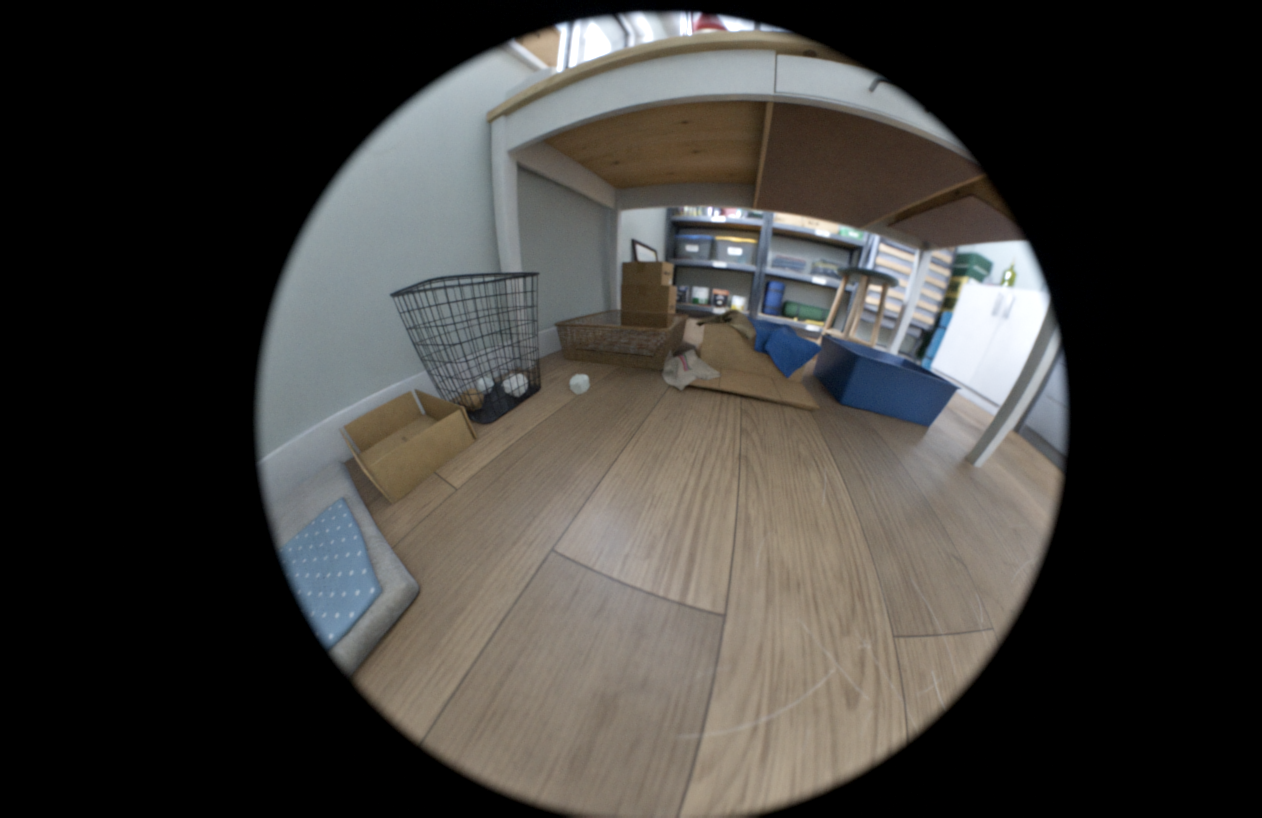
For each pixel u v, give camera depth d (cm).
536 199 51.4
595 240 85.4
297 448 15.1
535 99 22.9
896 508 25.4
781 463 34.5
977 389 79.5
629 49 14.6
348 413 24.0
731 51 13.2
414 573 14.8
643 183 71.8
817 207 53.6
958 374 95.3
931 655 9.1
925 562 17.5
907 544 20.2
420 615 11.9
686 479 31.0
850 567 19.1
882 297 64.7
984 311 70.4
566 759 6.5
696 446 37.5
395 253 25.3
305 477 16.3
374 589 10.1
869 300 127.0
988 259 69.0
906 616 13.2
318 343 17.2
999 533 17.0
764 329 59.8
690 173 61.6
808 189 44.4
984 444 30.4
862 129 17.2
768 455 36.2
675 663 13.1
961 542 18.2
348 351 22.8
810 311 159.7
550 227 61.1
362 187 13.8
